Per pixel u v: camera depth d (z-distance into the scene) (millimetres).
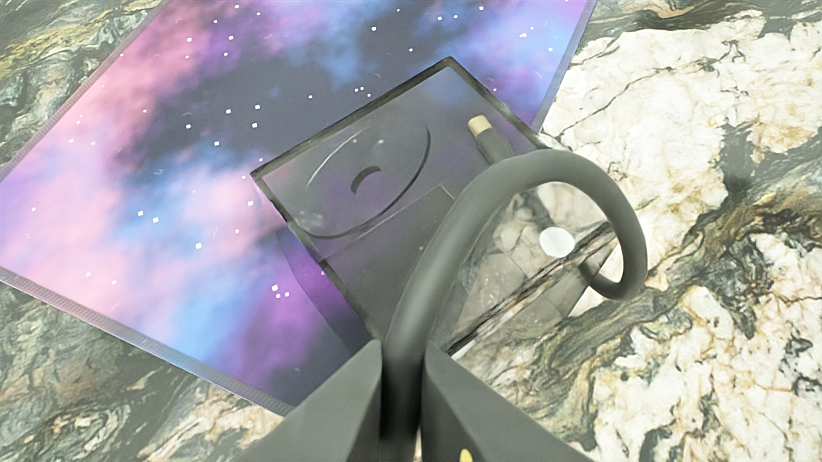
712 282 238
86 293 234
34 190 258
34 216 251
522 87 283
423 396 92
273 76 288
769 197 257
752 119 277
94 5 318
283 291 234
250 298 232
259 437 211
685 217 252
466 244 93
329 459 59
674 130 275
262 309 230
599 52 299
